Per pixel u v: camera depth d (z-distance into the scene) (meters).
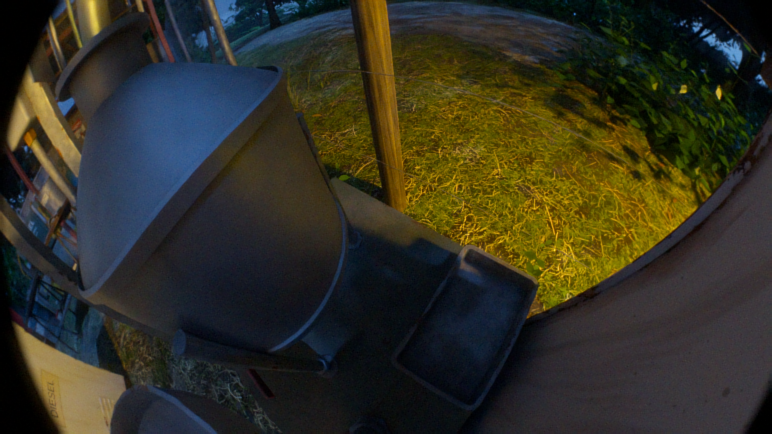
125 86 0.061
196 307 0.110
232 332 0.151
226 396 0.513
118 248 0.057
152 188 0.072
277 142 0.148
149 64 0.079
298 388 0.339
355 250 0.518
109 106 0.053
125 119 0.063
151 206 0.071
